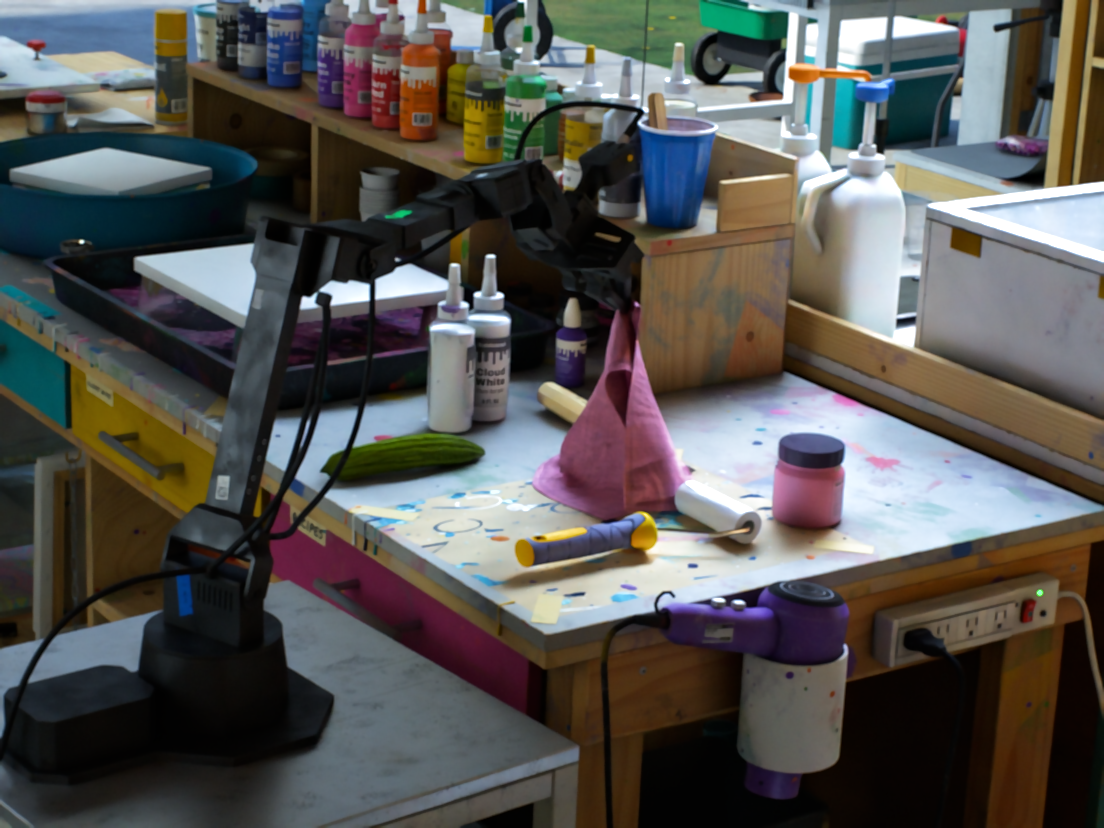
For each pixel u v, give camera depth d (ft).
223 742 7.174
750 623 7.780
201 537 7.262
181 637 7.267
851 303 10.363
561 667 7.869
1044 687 9.104
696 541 8.412
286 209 12.624
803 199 10.478
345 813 6.856
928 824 9.675
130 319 10.212
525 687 7.999
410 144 11.225
